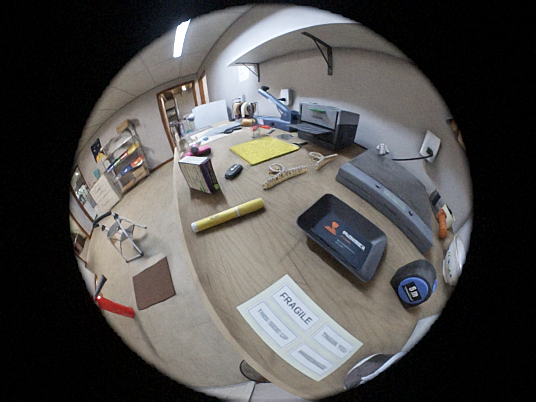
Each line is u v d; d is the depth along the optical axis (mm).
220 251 158
